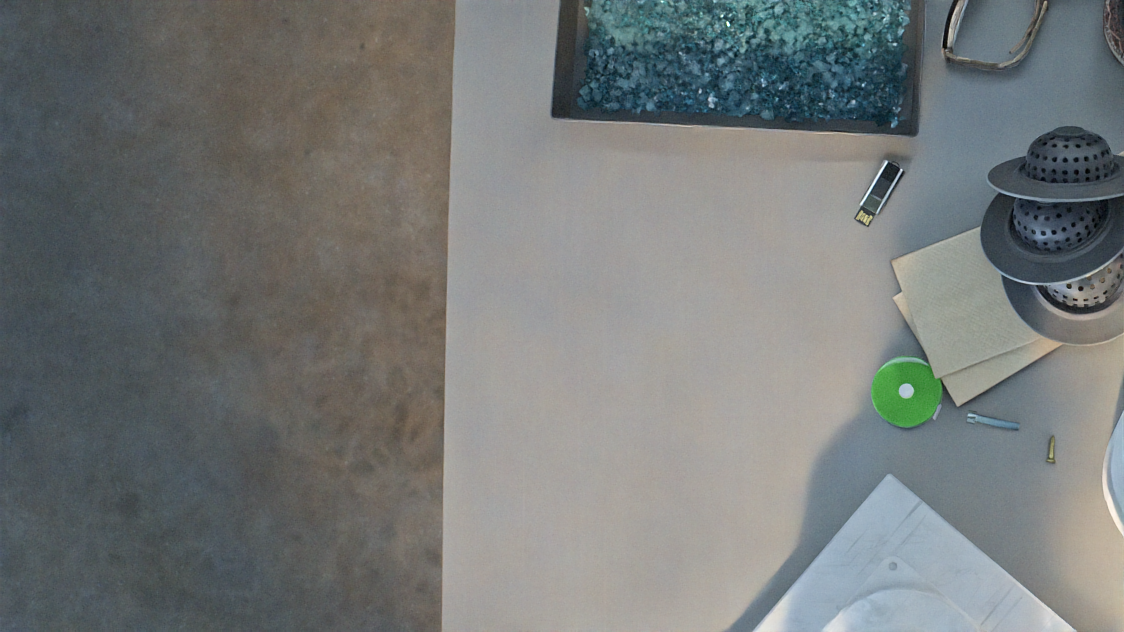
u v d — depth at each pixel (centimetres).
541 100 197.2
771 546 192.9
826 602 190.5
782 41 197.0
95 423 264.2
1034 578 192.5
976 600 190.5
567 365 194.6
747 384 194.4
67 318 265.6
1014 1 197.9
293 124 268.1
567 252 195.7
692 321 195.0
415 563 262.3
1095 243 189.6
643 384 194.4
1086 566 192.6
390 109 268.2
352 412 264.3
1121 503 165.3
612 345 194.8
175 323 265.5
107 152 267.8
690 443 193.9
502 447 193.9
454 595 192.5
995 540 192.9
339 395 264.5
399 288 265.9
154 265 266.3
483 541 193.0
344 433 264.0
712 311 195.1
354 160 267.6
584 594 192.5
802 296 195.2
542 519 193.2
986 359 192.9
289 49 269.1
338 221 266.8
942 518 191.4
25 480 263.5
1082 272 188.3
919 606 183.1
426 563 262.3
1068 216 188.7
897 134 192.7
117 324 265.5
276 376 264.8
